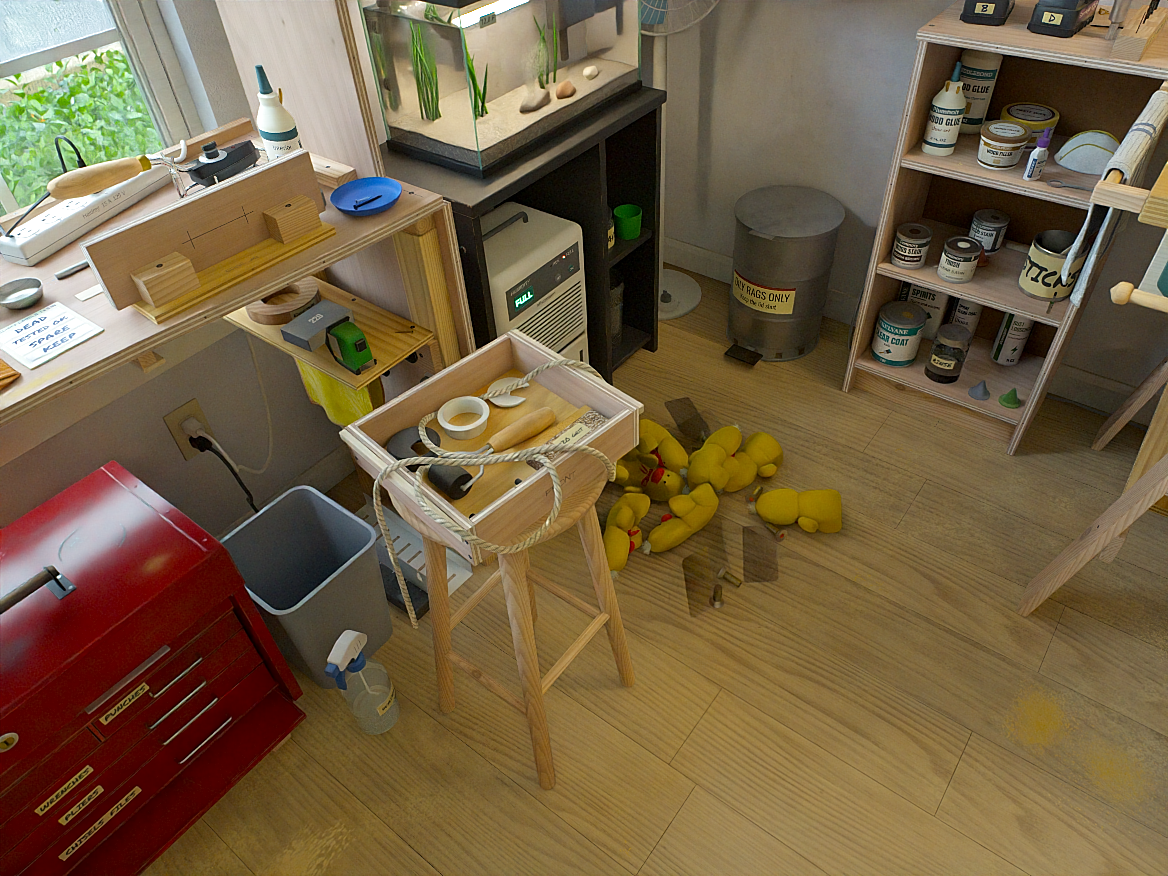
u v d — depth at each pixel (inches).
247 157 46.95
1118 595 62.60
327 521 60.54
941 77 64.71
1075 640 59.98
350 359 48.15
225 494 66.56
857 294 87.47
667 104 88.54
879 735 55.50
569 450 38.28
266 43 45.48
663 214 88.37
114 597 42.69
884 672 58.91
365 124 44.32
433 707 58.76
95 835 47.63
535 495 37.77
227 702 52.09
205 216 38.98
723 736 56.03
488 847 51.51
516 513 37.36
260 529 58.42
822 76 76.39
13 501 52.99
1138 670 57.98
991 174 61.90
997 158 61.69
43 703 39.76
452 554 67.62
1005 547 66.49
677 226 97.36
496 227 67.34
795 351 85.04
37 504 54.34
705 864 50.11
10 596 41.22
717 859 50.28
